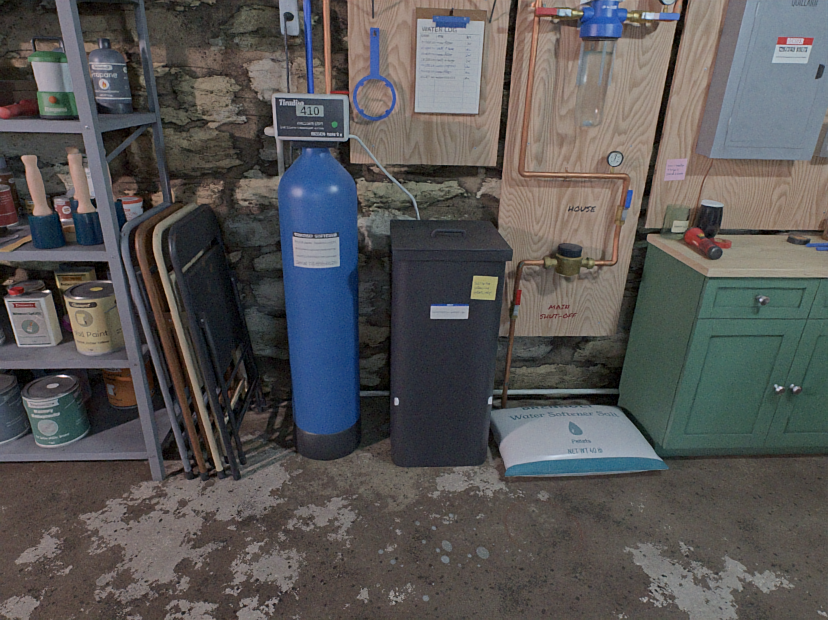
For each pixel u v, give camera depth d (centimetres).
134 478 183.5
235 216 199.8
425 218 204.8
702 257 176.6
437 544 161.0
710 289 169.9
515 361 233.3
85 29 173.8
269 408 224.6
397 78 177.7
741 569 155.8
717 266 168.0
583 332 219.6
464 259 162.2
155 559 153.1
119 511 169.5
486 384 181.0
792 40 170.6
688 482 189.7
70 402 177.6
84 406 185.4
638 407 212.8
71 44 130.3
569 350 232.0
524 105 183.6
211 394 170.2
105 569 149.6
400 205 200.6
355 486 183.0
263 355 221.7
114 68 162.0
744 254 181.3
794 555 161.1
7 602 139.4
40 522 164.4
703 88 185.1
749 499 182.7
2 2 168.2
